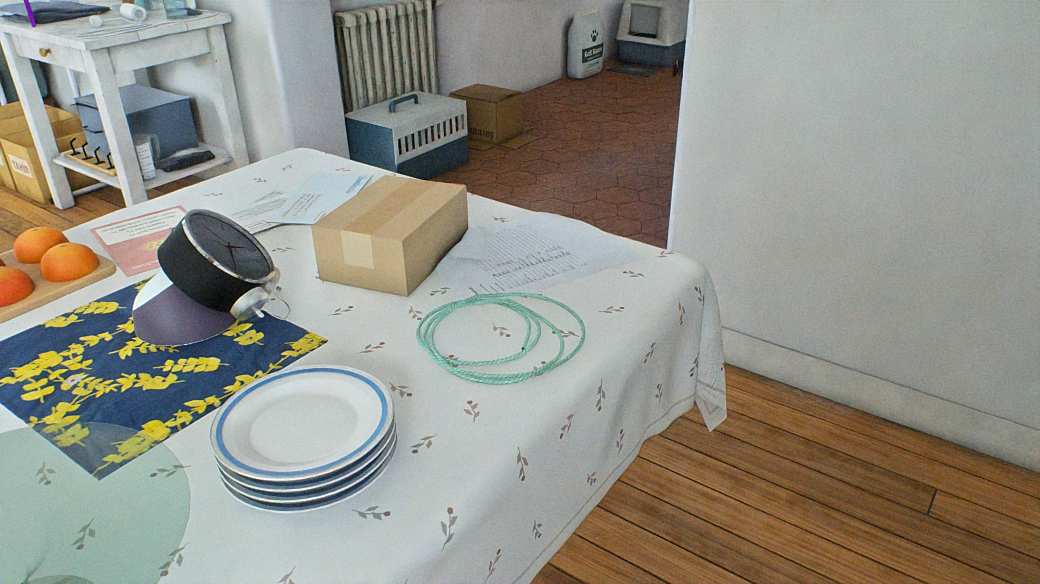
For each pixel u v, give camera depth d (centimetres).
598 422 89.2
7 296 100.0
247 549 66.5
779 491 174.7
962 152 160.7
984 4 147.7
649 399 101.7
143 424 81.1
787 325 202.3
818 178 181.2
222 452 68.6
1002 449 181.1
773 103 180.2
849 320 191.4
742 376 212.8
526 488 79.1
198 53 283.0
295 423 73.9
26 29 265.6
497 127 375.7
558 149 374.3
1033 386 171.6
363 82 344.2
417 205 109.3
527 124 408.8
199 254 88.2
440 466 75.0
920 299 178.7
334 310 101.0
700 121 193.0
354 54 330.8
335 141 316.2
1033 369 170.1
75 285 105.8
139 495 72.2
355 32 326.9
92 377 88.5
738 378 212.0
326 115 308.4
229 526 68.8
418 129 326.7
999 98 152.7
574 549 161.1
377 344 93.9
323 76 301.5
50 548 66.8
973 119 157.0
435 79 375.9
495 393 85.2
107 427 80.7
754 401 203.2
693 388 111.2
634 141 383.1
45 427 80.8
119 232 122.3
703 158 196.8
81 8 282.3
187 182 343.7
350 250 103.3
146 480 74.0
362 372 79.1
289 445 71.2
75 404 84.2
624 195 324.0
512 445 77.4
